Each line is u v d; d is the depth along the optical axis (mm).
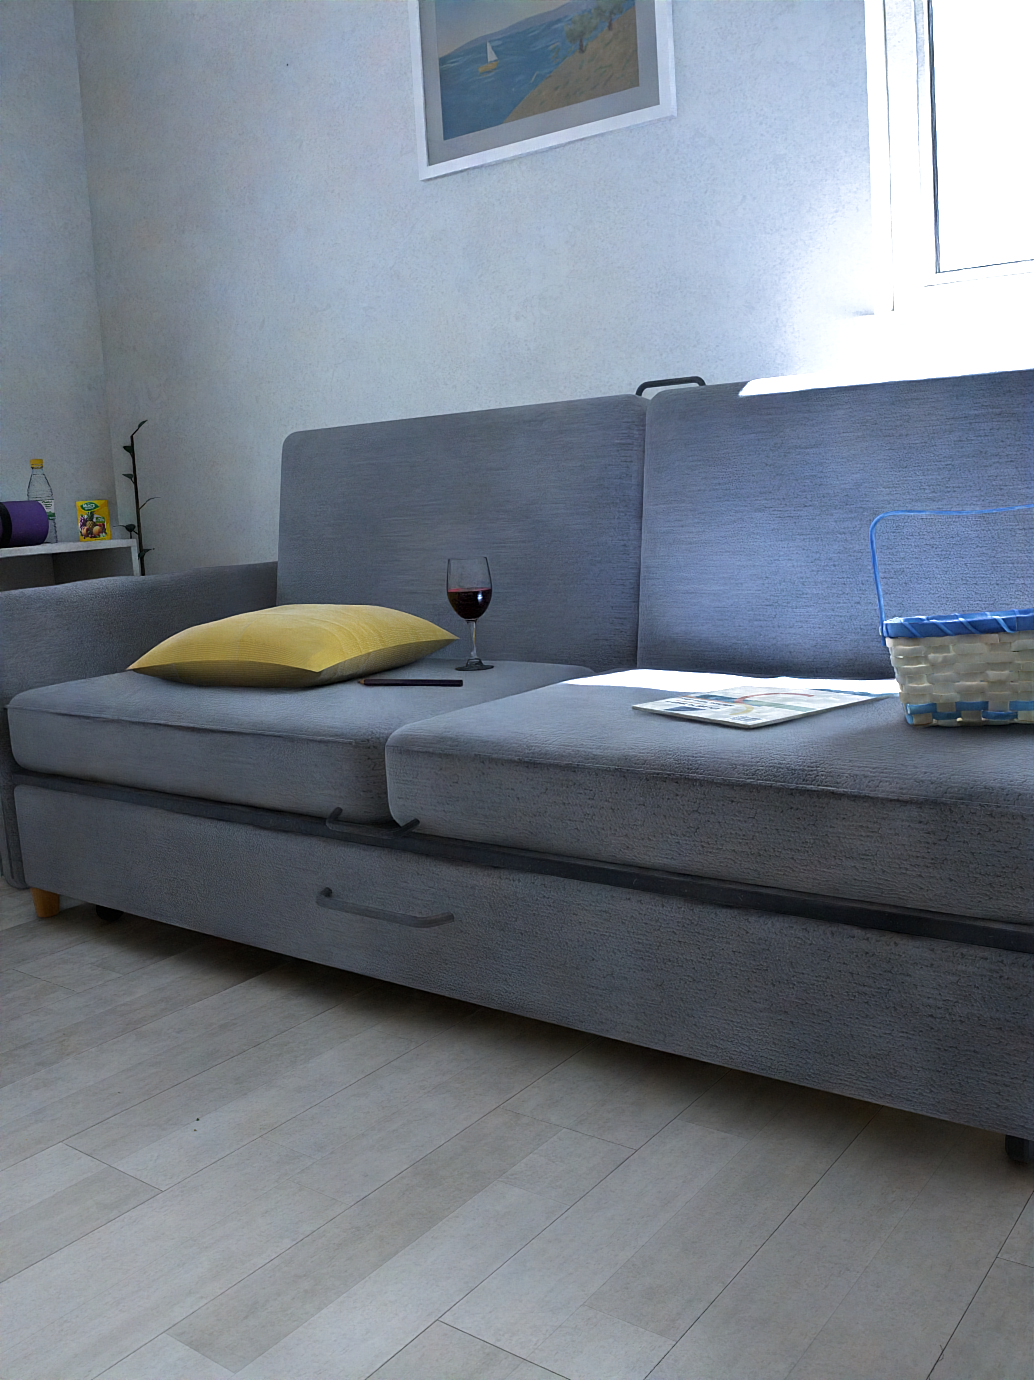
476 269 2584
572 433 2132
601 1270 1124
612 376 2429
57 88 3221
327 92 2753
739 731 1392
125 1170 1343
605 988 1422
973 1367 962
